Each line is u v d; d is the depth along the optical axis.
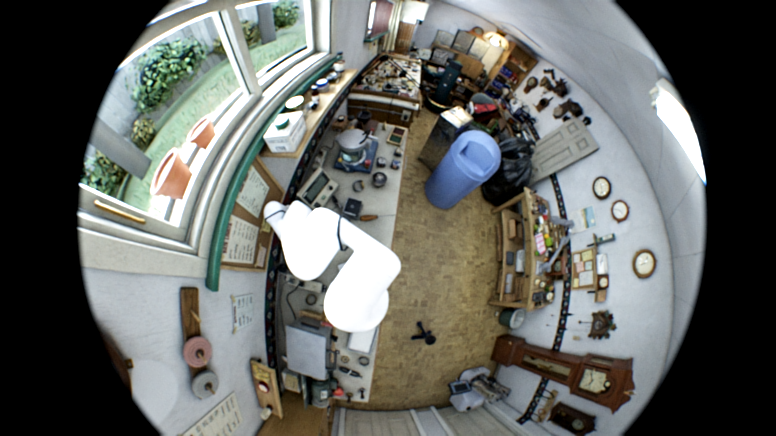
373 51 1.209
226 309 0.285
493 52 1.453
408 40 1.502
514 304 1.325
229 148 0.270
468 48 1.487
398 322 1.579
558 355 0.643
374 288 0.257
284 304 0.704
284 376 0.488
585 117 0.652
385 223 0.933
